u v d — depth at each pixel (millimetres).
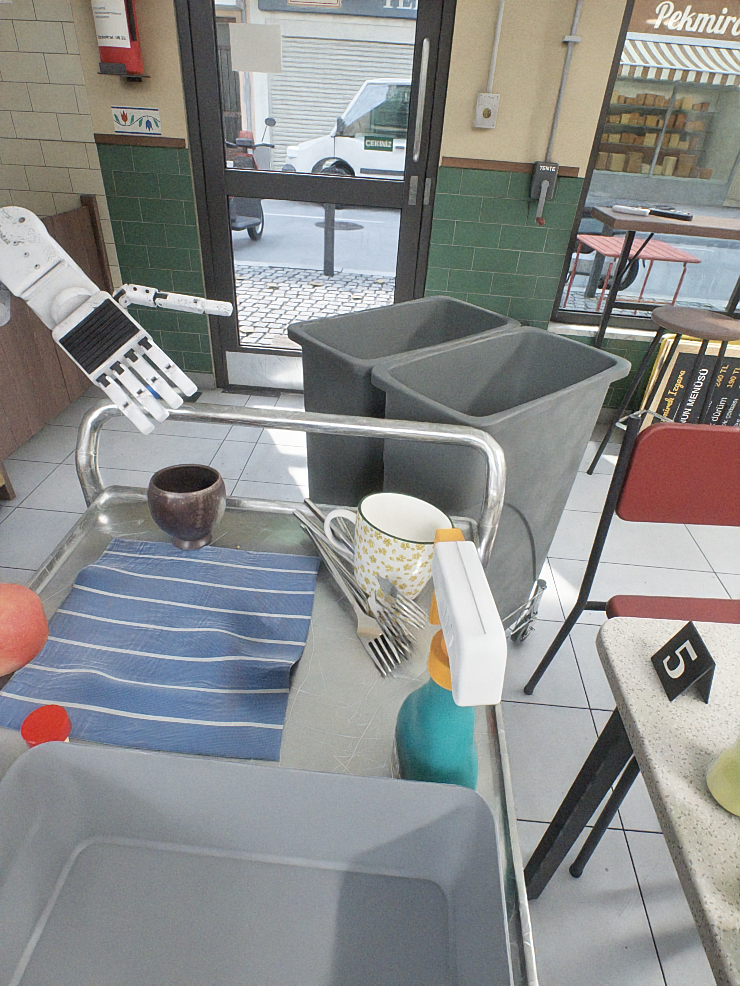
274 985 317
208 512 587
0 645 440
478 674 266
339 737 450
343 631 542
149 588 572
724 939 426
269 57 2084
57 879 351
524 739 1357
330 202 2361
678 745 563
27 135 2257
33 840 326
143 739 437
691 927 1046
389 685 494
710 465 1026
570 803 861
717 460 1021
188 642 516
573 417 1072
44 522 1926
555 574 1862
